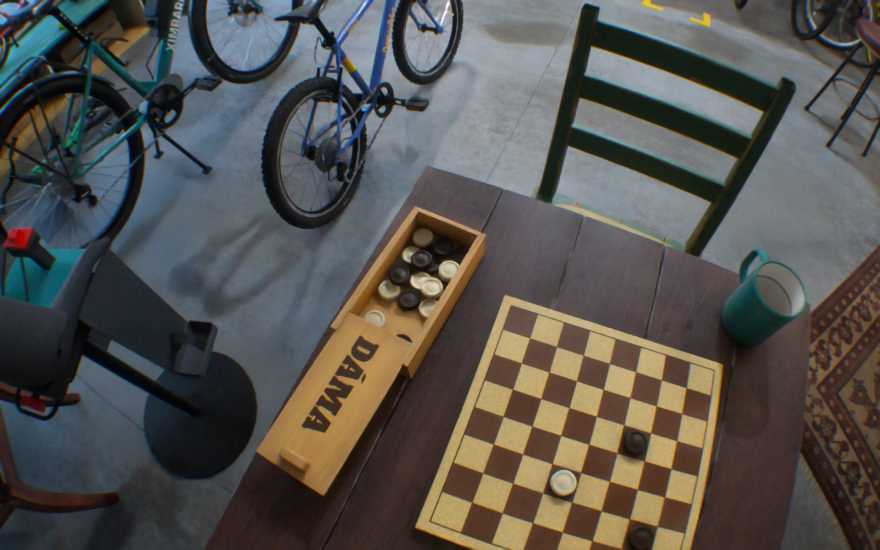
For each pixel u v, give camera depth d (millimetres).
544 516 448
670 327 563
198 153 1820
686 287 591
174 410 1246
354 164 1597
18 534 1013
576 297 590
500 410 509
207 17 2508
